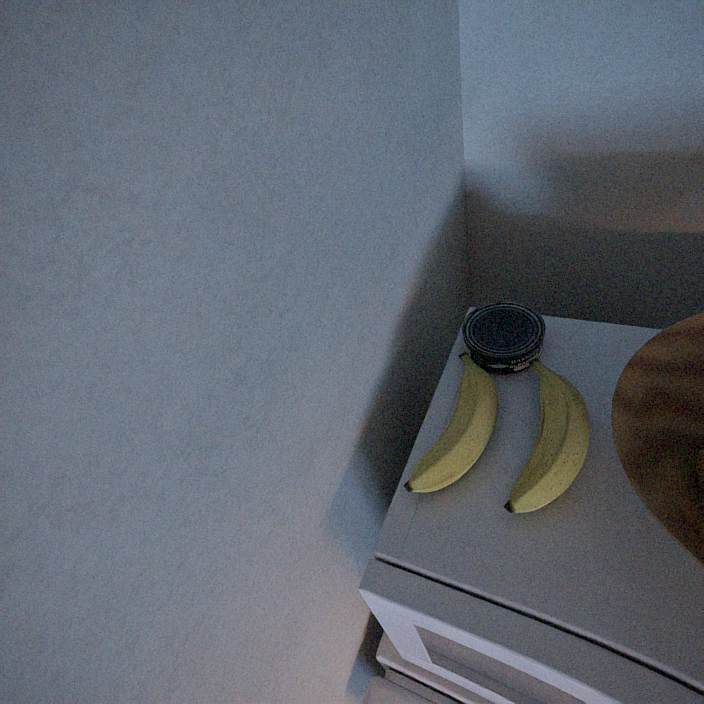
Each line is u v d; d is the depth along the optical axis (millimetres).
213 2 266
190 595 330
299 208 362
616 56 560
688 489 414
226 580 364
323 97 367
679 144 598
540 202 709
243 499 363
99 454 248
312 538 479
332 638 572
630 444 395
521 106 626
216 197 287
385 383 582
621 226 693
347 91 395
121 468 261
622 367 524
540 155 661
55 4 204
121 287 242
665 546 410
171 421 286
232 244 305
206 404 309
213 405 315
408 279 590
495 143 671
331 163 391
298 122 344
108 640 278
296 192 356
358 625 646
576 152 642
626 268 737
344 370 476
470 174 717
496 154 682
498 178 706
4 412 206
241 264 315
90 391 237
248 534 378
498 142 669
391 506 475
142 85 236
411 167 537
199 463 313
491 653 411
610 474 455
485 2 567
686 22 529
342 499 527
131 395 258
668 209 655
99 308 234
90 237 224
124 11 226
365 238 467
